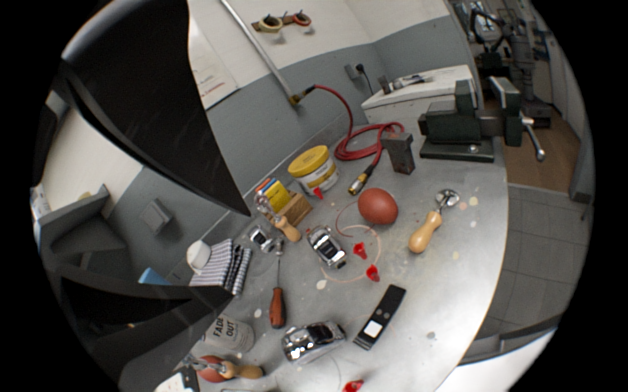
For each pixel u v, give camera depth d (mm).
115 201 263
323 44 637
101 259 190
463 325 74
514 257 373
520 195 533
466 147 233
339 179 450
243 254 371
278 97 566
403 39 680
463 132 226
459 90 183
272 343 168
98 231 170
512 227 490
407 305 138
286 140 611
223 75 430
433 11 385
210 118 444
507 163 761
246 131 522
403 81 723
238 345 152
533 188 436
